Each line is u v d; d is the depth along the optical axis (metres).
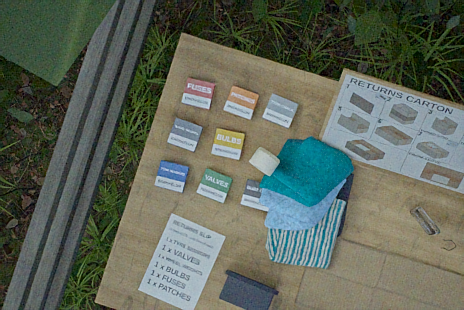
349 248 3.263
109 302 3.263
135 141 4.055
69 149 2.979
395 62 3.854
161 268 3.268
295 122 3.293
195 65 3.305
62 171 2.976
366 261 3.260
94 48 2.996
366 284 3.256
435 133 3.106
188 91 3.268
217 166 3.286
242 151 3.289
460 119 3.044
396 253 3.269
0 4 0.161
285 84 3.300
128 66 3.689
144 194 3.282
